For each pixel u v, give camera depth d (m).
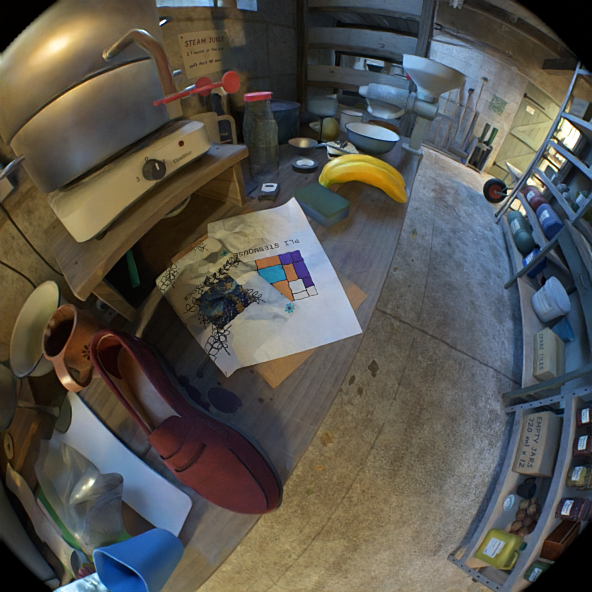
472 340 1.034
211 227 0.366
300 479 0.746
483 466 0.643
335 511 0.652
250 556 0.519
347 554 0.513
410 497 0.645
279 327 0.269
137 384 0.205
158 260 0.336
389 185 0.340
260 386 0.236
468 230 1.548
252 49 0.439
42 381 0.212
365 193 0.422
